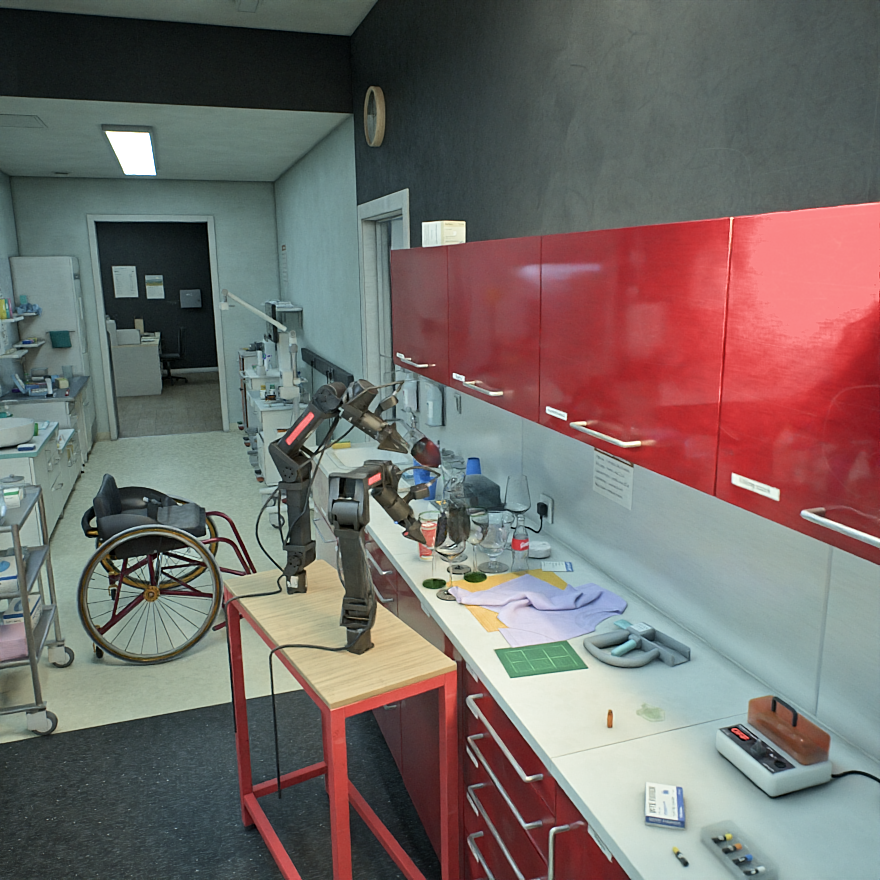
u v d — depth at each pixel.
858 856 1.178
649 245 1.363
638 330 1.417
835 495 1.016
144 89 4.387
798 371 1.059
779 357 1.090
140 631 3.953
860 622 1.411
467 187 3.081
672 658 1.733
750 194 1.596
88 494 6.401
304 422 2.133
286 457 2.153
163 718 3.181
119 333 11.249
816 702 1.528
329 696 1.718
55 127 5.127
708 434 1.252
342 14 4.283
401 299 2.874
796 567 1.550
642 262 1.387
